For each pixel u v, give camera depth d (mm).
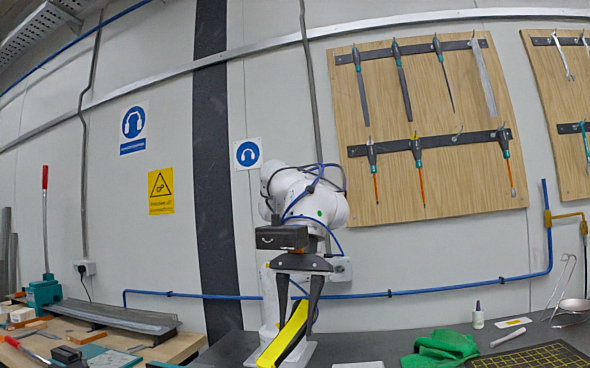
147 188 1203
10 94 1746
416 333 797
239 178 1087
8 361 624
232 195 1089
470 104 873
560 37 779
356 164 961
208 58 1151
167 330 935
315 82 1040
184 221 1137
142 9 1342
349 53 993
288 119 1055
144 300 1168
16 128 1641
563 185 763
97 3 1488
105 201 1274
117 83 1325
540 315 692
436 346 627
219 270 1075
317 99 1033
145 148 1221
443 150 889
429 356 628
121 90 1281
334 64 1008
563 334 541
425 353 630
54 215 1397
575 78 763
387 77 955
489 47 862
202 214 1112
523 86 838
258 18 1131
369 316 924
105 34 1411
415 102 924
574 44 761
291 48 1078
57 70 1530
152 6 1321
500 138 768
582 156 747
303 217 461
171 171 1171
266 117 1079
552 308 710
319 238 484
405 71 939
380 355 697
